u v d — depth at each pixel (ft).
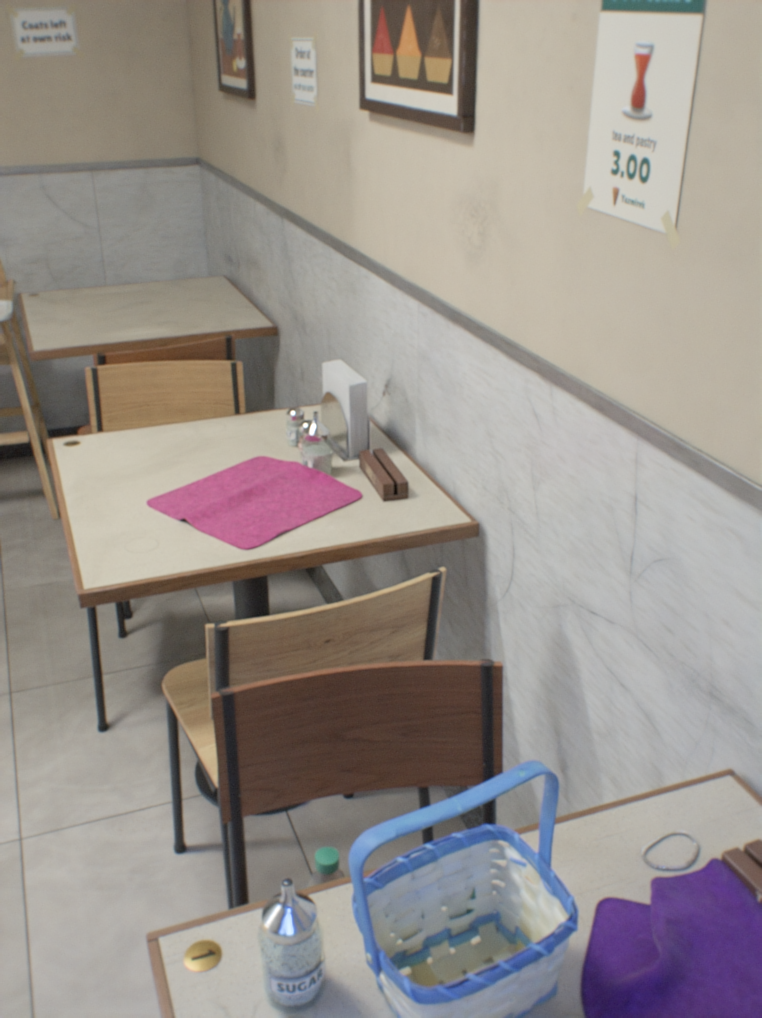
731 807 3.900
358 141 7.171
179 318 10.312
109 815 7.366
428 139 6.038
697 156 3.780
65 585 10.361
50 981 6.100
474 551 6.363
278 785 4.517
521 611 5.851
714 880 3.550
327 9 7.347
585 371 4.771
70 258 12.616
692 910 3.418
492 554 6.110
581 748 5.414
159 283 11.681
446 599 6.956
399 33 6.061
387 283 7.075
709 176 3.734
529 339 5.242
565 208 4.711
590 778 5.371
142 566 5.649
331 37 7.360
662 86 3.893
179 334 9.790
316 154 8.128
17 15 11.351
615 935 3.352
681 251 3.957
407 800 7.483
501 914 3.329
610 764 5.141
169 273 13.110
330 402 7.113
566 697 5.485
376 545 5.917
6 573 10.596
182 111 12.363
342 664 5.179
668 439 4.188
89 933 6.418
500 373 5.623
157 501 6.376
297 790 4.556
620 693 4.935
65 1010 5.921
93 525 6.111
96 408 8.423
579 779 5.493
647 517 4.473
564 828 3.805
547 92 4.700
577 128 4.511
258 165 9.922
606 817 3.856
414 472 6.786
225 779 4.408
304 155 8.438
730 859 3.495
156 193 12.650
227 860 5.561
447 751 4.615
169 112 12.317
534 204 4.975
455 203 5.825
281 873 6.854
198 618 9.773
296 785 4.547
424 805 6.041
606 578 4.889
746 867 3.460
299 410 7.103
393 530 6.023
